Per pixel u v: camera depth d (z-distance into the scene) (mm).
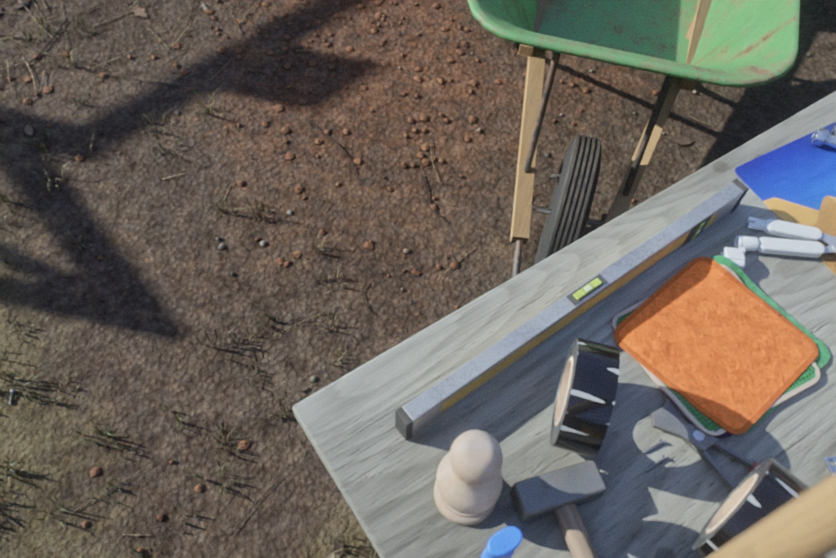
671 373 980
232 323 1865
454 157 2168
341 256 1978
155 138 2168
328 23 2442
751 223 1106
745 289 1049
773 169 1174
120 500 1636
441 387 913
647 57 1511
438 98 2287
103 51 2343
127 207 2040
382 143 2188
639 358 992
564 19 1937
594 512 894
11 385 1766
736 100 2314
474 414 952
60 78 2278
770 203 1139
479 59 2379
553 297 1045
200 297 1901
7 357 1802
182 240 1990
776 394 970
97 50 2344
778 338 1012
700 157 2191
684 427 937
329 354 1829
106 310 1875
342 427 938
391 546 866
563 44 1484
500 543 765
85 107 2222
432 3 2509
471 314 1027
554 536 878
